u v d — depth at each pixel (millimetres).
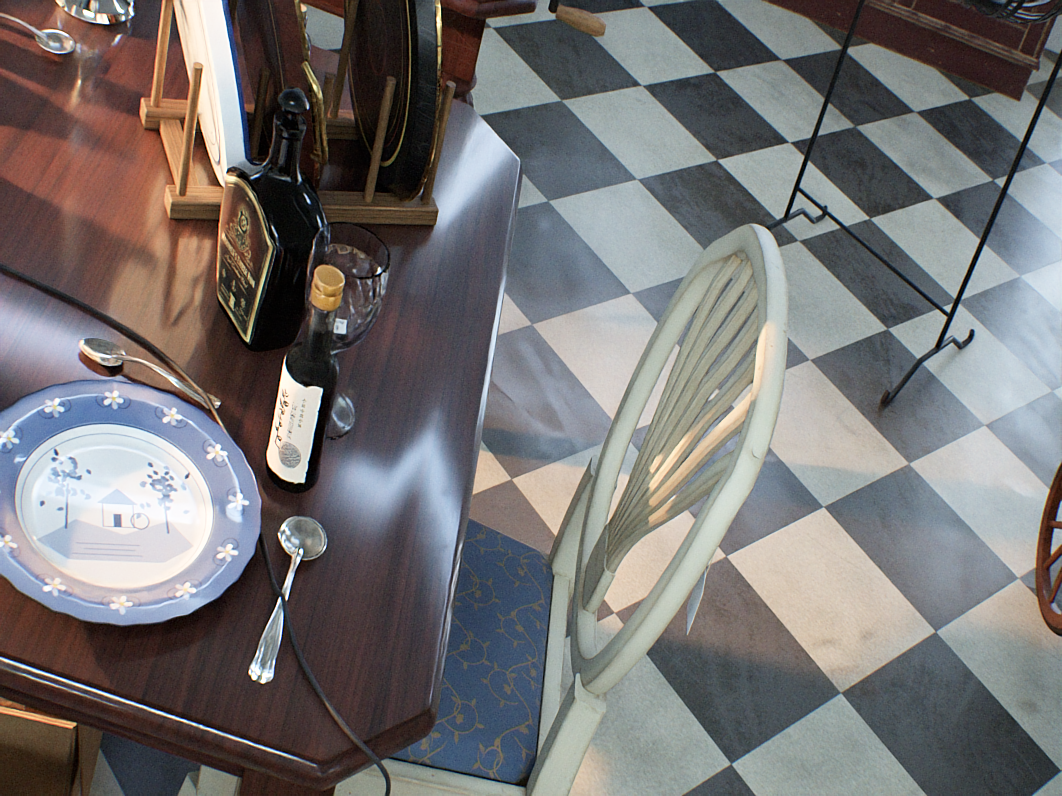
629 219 3556
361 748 1249
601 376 3097
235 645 1285
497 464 2809
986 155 4420
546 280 3275
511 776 1699
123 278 1570
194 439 1408
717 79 4218
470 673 1746
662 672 2570
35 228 1582
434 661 1340
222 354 1536
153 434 1404
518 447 2861
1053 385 3629
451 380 1620
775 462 3077
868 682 2710
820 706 2630
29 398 1376
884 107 4432
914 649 2810
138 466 1384
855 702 2664
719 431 1527
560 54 4030
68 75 1795
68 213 1616
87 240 1595
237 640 1289
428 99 1643
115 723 1344
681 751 2460
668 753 2448
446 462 1527
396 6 1677
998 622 2942
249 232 1504
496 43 3961
